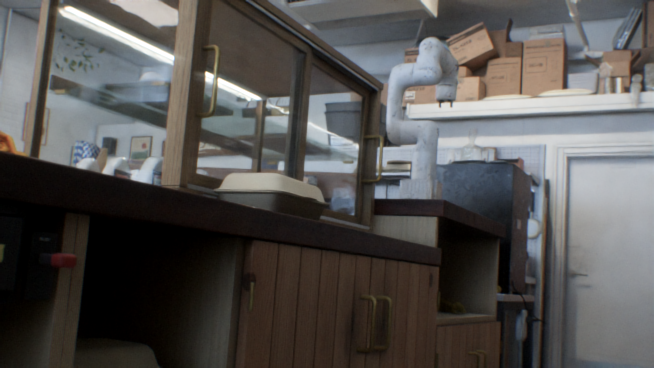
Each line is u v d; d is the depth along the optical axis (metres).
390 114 2.325
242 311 1.115
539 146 4.742
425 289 1.853
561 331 6.085
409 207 2.028
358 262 1.477
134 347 0.999
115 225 1.043
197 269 1.141
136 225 1.001
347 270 1.430
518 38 7.335
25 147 1.465
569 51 7.070
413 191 2.212
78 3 1.554
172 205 0.941
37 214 0.830
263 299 1.148
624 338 5.909
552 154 6.343
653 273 5.879
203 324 1.120
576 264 6.173
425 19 6.688
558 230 6.211
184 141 1.271
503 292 2.843
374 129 2.046
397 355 1.677
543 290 6.192
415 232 2.011
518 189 2.979
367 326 1.525
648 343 5.820
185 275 1.151
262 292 1.146
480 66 6.990
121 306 1.204
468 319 2.288
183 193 0.961
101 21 1.615
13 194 0.720
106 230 1.236
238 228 1.079
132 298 1.196
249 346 1.112
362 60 8.161
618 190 6.102
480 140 6.674
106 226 1.093
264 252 1.151
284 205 1.279
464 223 2.163
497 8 6.878
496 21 7.214
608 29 6.925
